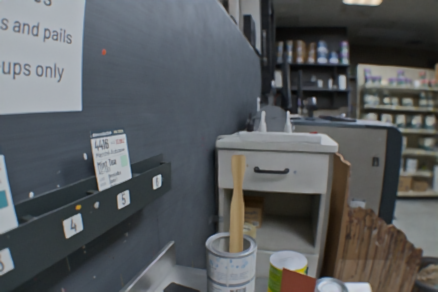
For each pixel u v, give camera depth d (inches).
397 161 45.45
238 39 57.76
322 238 53.66
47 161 12.70
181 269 25.25
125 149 17.37
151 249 23.87
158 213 25.28
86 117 15.61
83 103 15.26
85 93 15.37
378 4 129.88
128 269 20.07
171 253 25.05
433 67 208.67
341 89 172.92
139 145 21.83
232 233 21.85
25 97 11.05
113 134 16.24
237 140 40.20
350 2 134.27
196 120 34.62
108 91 17.56
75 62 14.21
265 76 97.50
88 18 14.80
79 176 15.14
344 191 35.99
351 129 48.79
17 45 10.16
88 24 14.89
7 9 9.15
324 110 192.51
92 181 14.16
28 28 10.61
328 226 48.30
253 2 90.57
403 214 114.79
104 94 17.17
